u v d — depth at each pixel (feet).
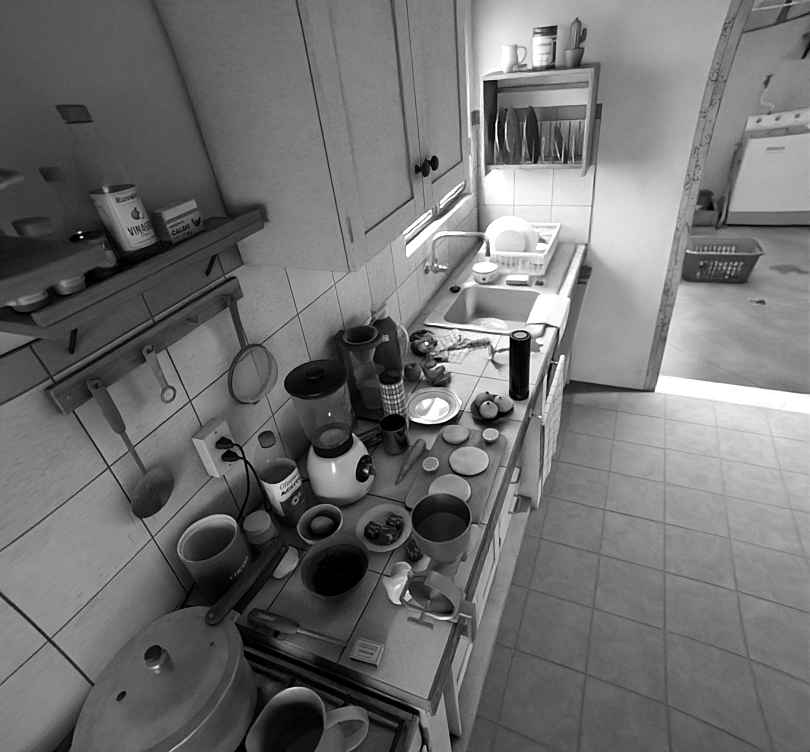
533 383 5.453
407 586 3.016
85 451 2.820
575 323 8.501
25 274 1.575
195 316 3.327
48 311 2.168
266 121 3.016
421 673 3.100
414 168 4.025
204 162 3.324
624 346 9.509
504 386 5.453
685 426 8.926
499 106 8.003
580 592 6.540
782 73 15.474
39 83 2.460
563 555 7.002
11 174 1.788
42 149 2.474
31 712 2.880
